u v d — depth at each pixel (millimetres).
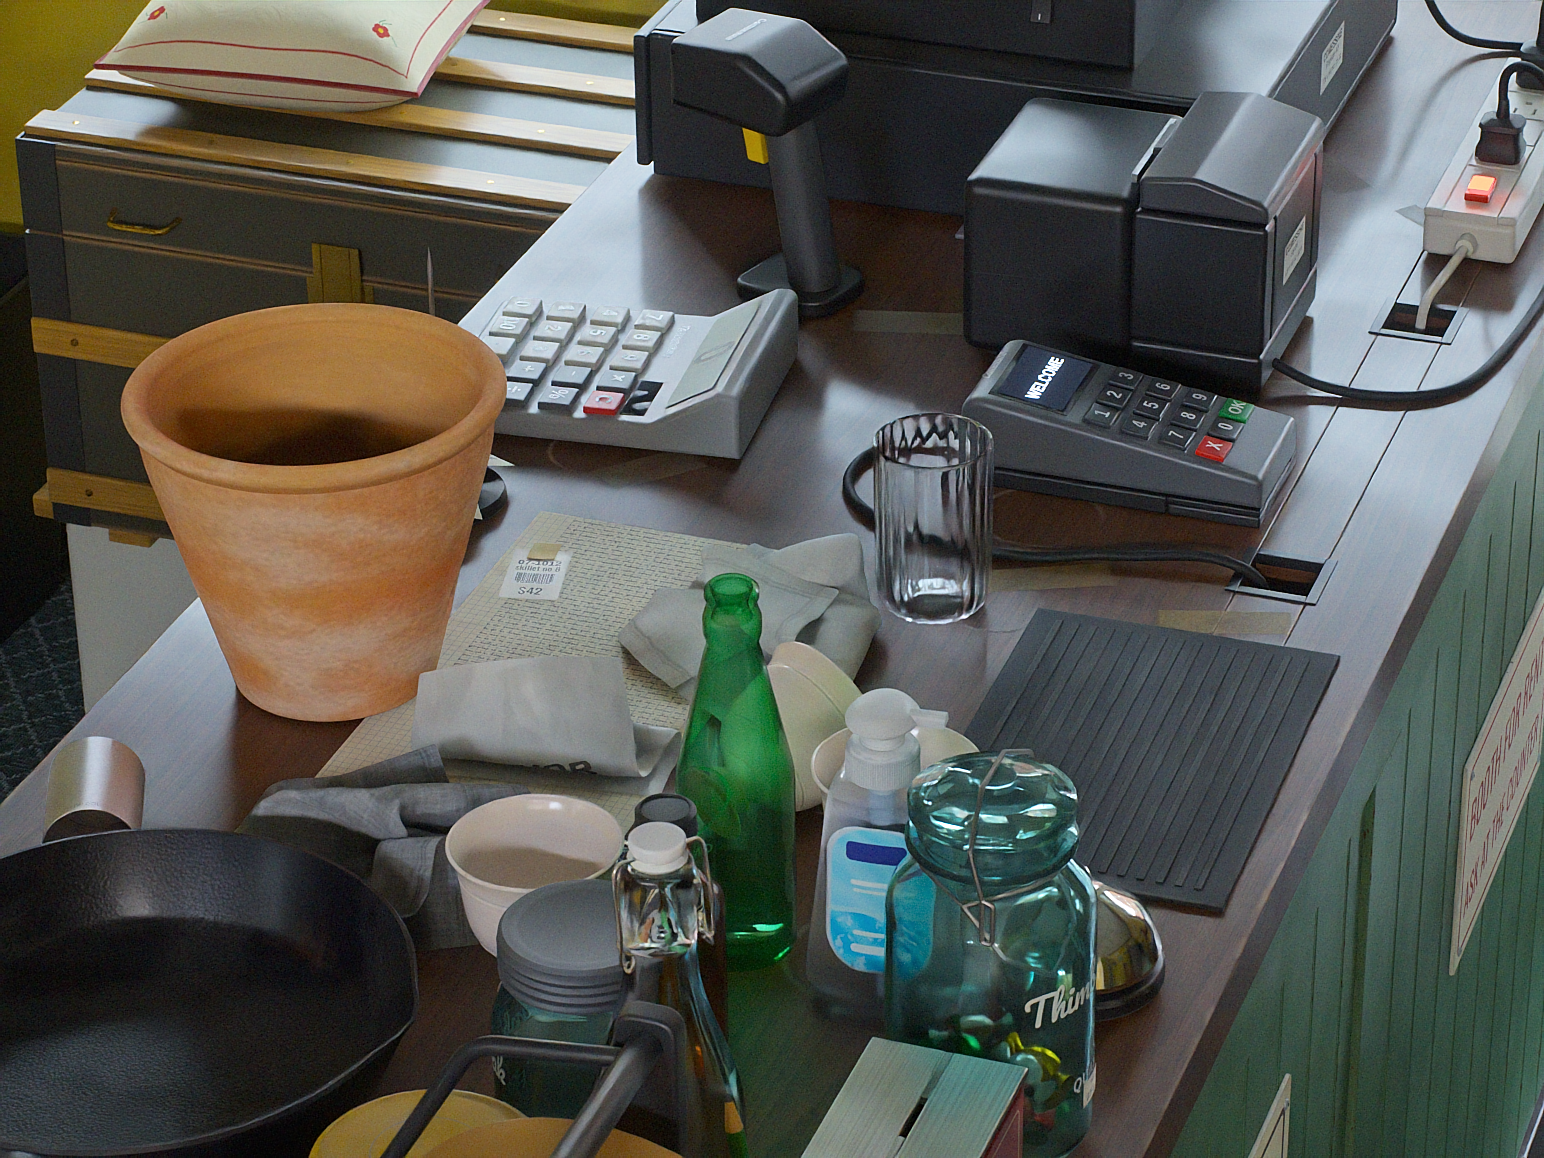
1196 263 2681
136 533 3910
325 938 2192
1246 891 2249
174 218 3741
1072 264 2710
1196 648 2450
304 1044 2134
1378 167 3008
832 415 2703
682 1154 1754
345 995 2169
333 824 2267
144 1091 2102
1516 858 3192
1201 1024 2150
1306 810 2314
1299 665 2436
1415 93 3114
